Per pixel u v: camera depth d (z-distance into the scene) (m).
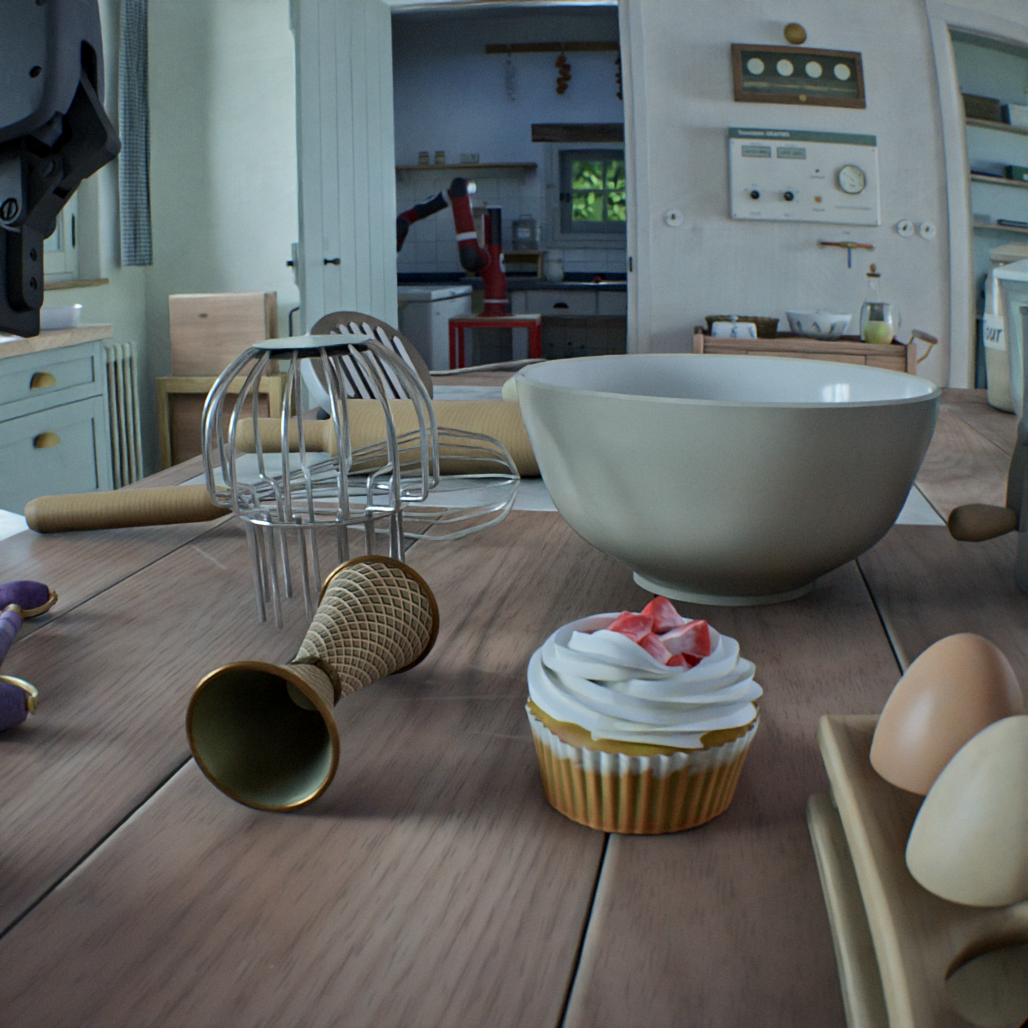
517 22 7.457
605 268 7.681
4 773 0.326
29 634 0.461
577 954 0.237
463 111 7.706
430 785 0.322
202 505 0.604
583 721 0.285
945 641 0.240
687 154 3.836
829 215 3.695
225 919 0.252
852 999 0.193
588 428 0.442
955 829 0.186
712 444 0.412
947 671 0.232
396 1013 0.215
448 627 0.461
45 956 0.231
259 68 4.188
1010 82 6.495
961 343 3.679
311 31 3.282
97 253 4.158
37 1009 0.210
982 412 1.050
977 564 0.517
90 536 0.623
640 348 4.030
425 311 6.384
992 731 0.192
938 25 3.418
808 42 3.611
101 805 0.308
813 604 0.472
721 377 0.589
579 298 7.292
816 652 0.414
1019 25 3.282
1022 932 0.169
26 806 0.306
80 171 0.412
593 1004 0.215
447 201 6.048
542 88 7.521
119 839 0.289
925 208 3.626
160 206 4.421
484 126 7.691
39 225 0.419
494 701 0.383
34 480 2.736
